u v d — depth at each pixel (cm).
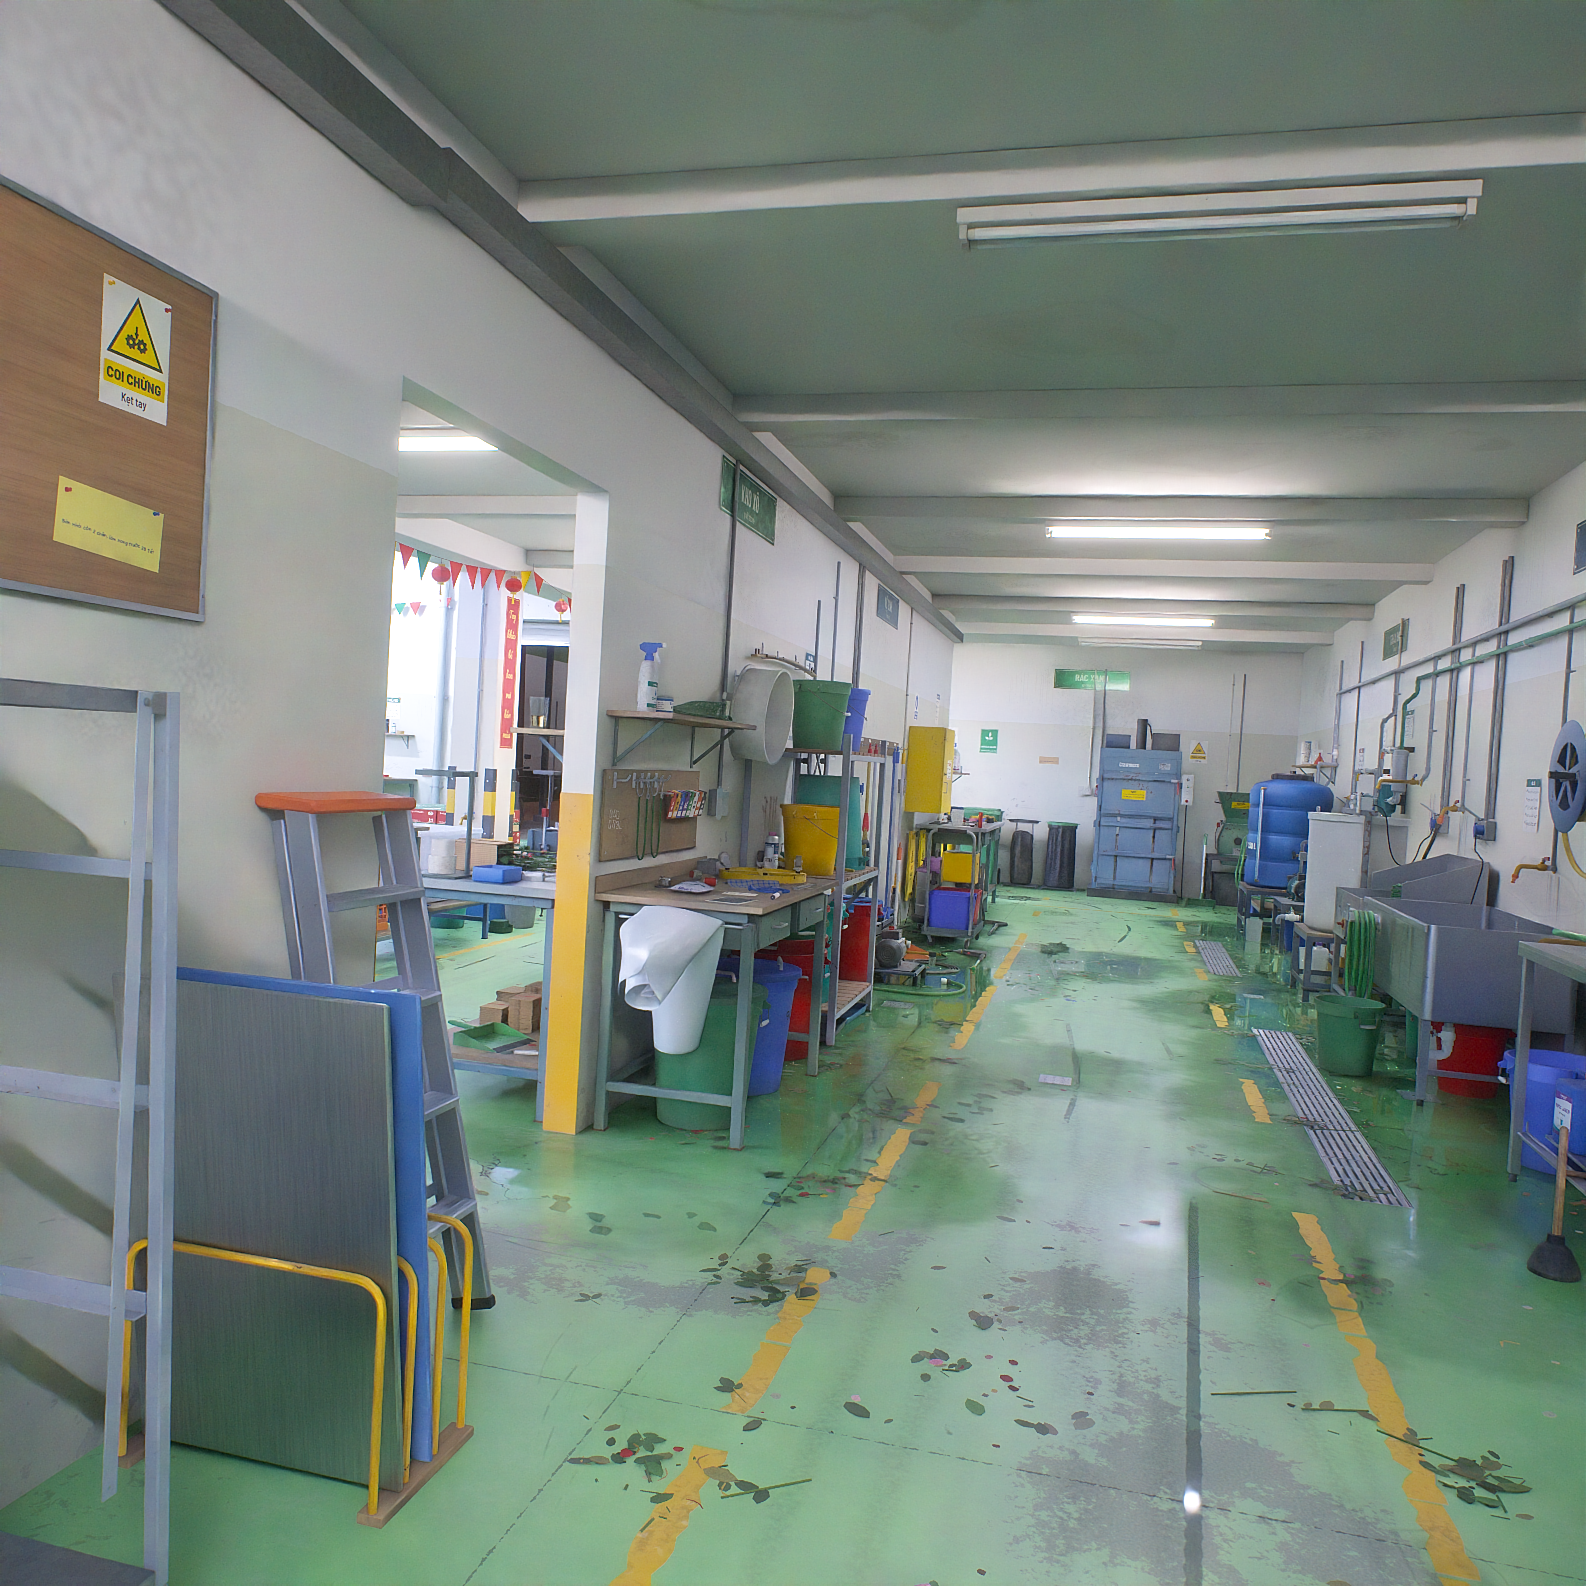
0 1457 214.1
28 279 203.1
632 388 449.8
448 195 310.3
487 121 326.9
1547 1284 355.9
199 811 250.8
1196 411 511.0
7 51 198.5
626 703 462.9
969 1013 705.1
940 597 1159.4
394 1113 222.8
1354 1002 628.8
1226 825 1432.4
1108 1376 285.9
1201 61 281.1
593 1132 445.9
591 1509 224.6
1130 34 272.5
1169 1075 583.7
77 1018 224.2
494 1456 239.5
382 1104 211.3
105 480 220.8
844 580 802.4
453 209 318.3
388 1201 213.9
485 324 347.1
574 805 440.1
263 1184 220.2
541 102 315.7
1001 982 816.3
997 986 799.7
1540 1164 464.5
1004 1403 270.9
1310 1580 216.2
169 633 239.9
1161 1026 700.0
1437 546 806.4
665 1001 454.5
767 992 466.8
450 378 331.3
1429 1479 250.3
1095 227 324.6
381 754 311.3
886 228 349.8
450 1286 300.7
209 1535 211.2
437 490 812.5
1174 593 1070.5
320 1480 228.6
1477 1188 440.3
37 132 204.7
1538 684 632.4
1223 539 824.0
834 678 792.3
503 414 360.1
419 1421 231.5
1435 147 300.0
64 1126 222.9
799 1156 432.2
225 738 256.7
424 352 318.6
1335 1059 607.9
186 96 235.5
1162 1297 331.5
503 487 790.9
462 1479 231.4
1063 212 325.4
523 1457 239.7
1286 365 479.2
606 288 422.9
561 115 321.6
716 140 330.0
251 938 268.4
